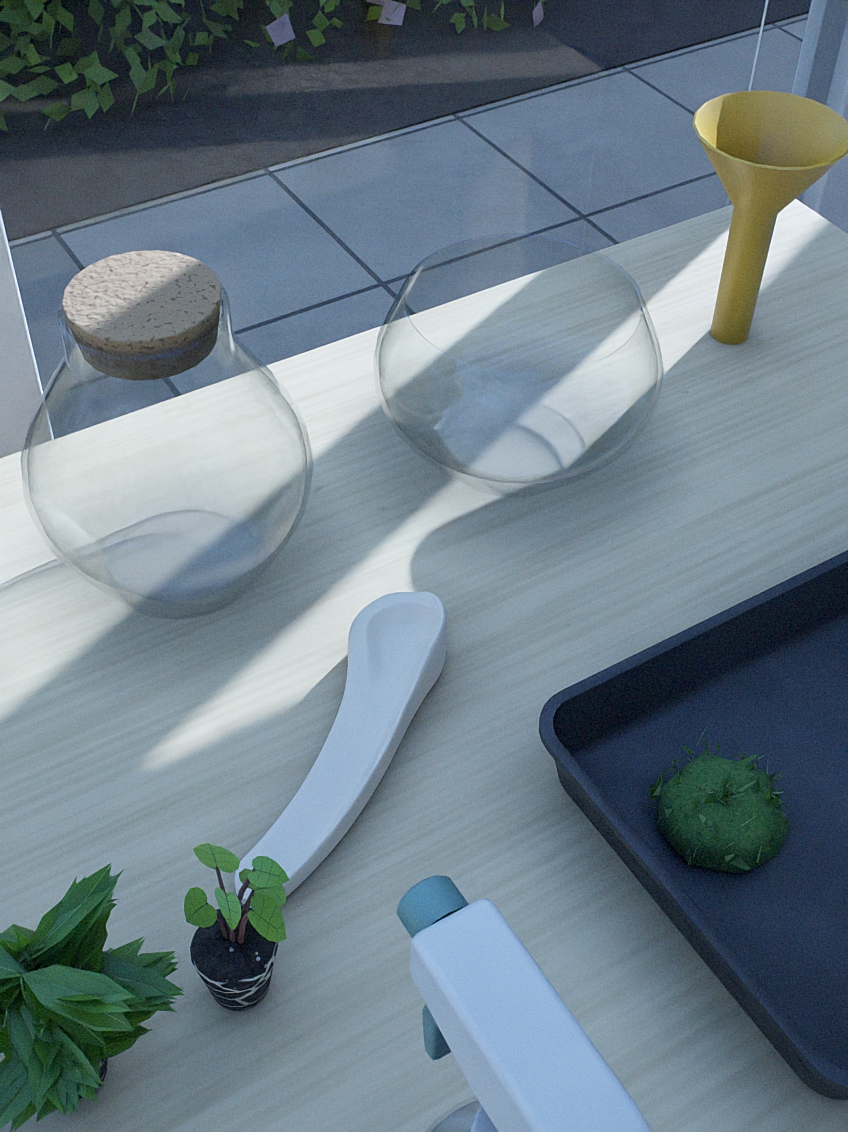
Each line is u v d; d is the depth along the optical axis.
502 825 0.603
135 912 0.570
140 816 0.604
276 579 0.705
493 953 0.328
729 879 0.582
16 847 0.592
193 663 0.665
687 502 0.750
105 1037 0.479
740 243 0.801
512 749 0.632
